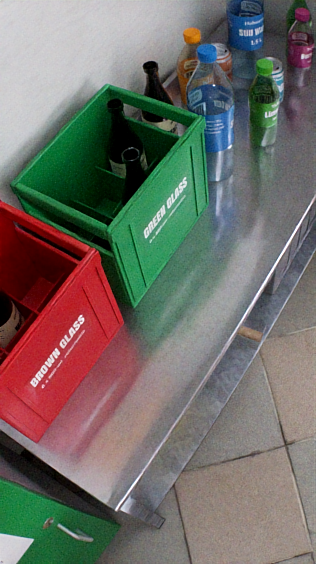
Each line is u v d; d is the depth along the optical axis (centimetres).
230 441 150.2
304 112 120.1
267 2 134.0
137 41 107.5
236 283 100.6
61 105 97.2
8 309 95.7
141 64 113.1
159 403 91.2
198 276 102.3
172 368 94.0
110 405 92.0
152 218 89.6
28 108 89.9
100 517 113.9
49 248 88.2
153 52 114.7
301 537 133.1
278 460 145.4
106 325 93.0
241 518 138.5
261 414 152.9
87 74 99.2
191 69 113.3
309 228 156.6
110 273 92.3
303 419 150.3
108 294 87.5
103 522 114.4
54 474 151.3
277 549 132.4
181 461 131.8
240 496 141.8
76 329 83.8
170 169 86.2
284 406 153.1
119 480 85.3
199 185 100.8
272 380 157.5
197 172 97.2
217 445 150.1
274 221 106.2
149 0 103.4
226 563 132.4
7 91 83.5
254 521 137.6
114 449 88.1
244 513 139.1
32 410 82.9
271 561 130.9
